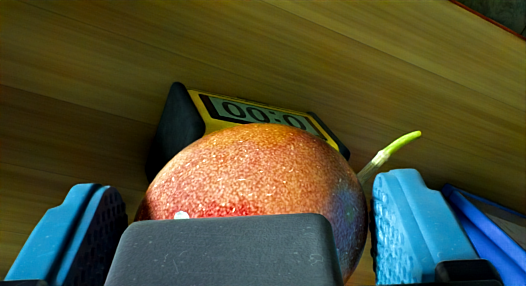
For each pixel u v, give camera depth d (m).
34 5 0.274
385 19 0.344
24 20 0.276
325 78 0.351
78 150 0.319
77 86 0.301
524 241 0.431
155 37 0.302
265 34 0.322
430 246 0.119
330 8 0.328
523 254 0.360
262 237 0.079
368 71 0.359
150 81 0.313
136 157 0.334
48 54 0.287
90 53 0.294
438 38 0.365
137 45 0.301
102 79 0.303
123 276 0.073
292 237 0.078
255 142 0.155
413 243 0.122
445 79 0.384
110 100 0.311
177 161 0.159
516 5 1.543
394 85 0.372
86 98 0.306
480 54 0.383
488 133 0.424
